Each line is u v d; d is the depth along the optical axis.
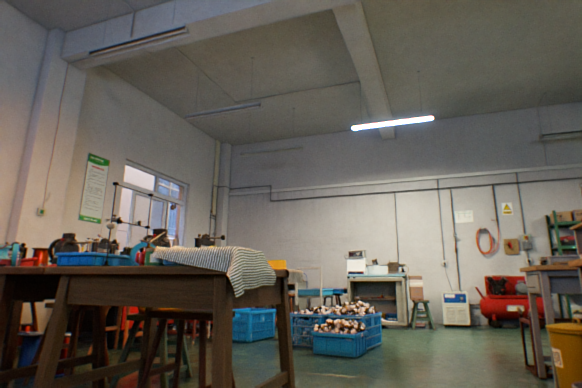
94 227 5.201
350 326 3.610
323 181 7.822
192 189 7.468
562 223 5.832
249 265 1.497
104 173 5.432
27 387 2.345
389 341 4.471
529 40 4.938
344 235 7.402
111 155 5.590
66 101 4.755
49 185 4.451
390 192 7.268
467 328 5.764
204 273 1.468
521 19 4.545
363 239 7.260
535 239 6.290
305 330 4.114
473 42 4.998
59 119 4.643
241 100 6.638
